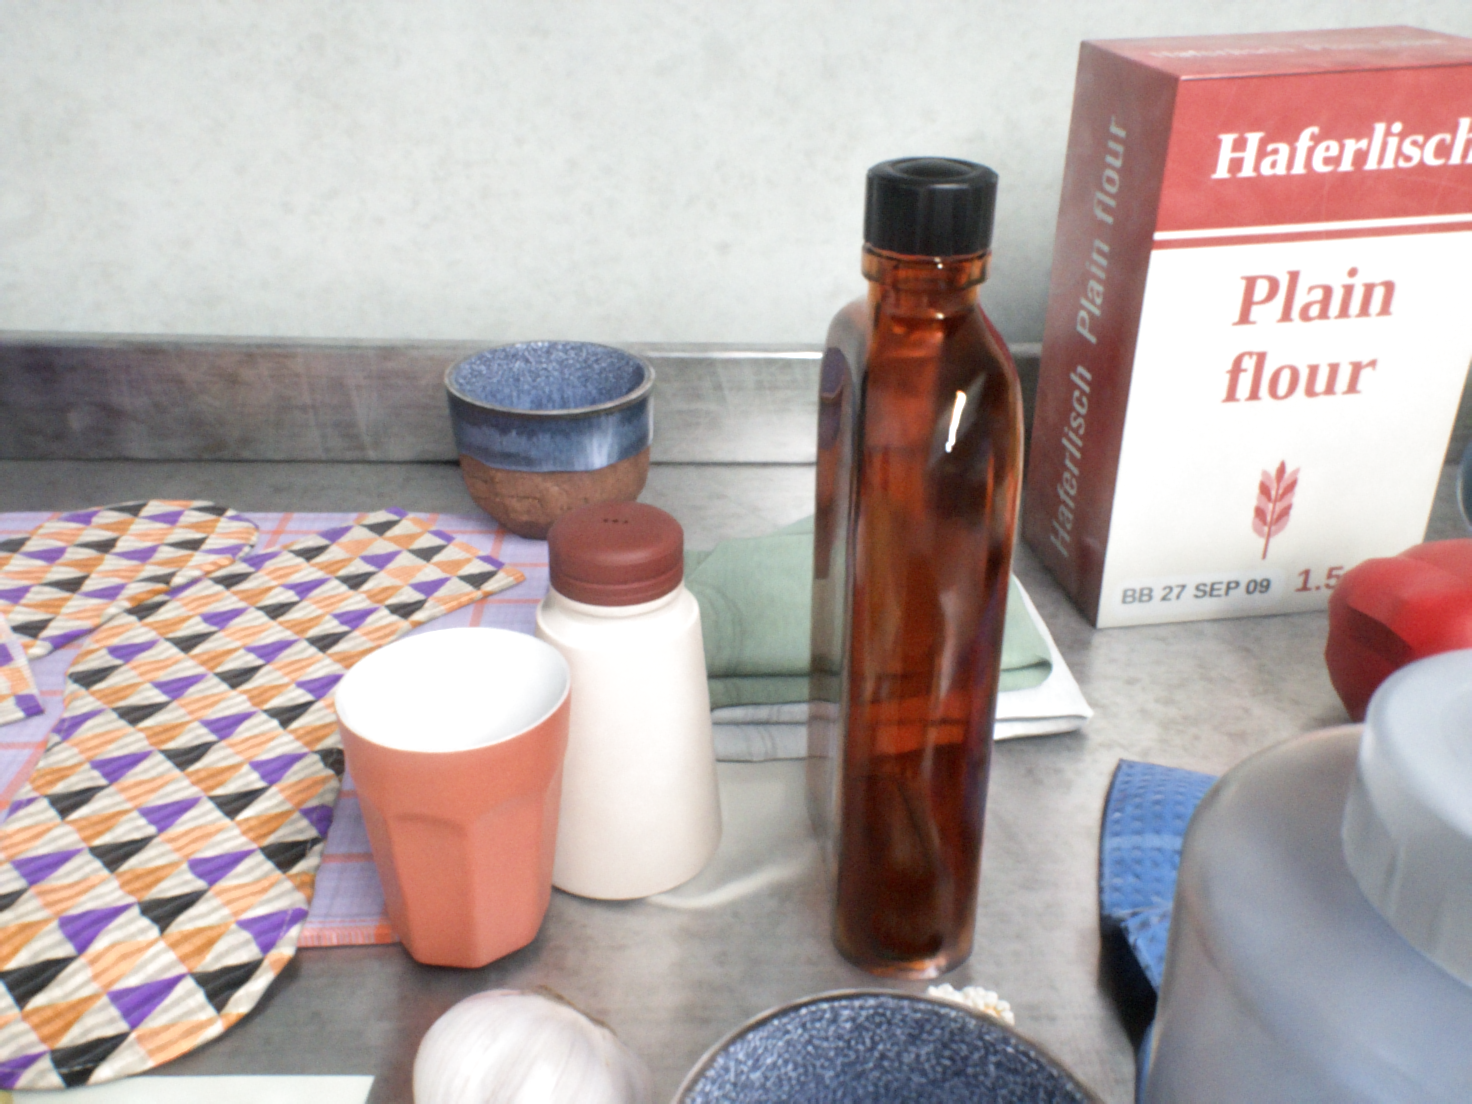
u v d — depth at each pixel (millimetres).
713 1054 288
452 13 668
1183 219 507
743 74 683
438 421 699
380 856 390
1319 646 570
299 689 513
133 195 698
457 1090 311
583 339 736
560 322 732
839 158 702
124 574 586
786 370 694
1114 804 468
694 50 678
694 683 417
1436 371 554
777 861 445
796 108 691
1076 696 512
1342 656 502
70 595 570
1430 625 466
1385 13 686
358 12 666
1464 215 528
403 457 706
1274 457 557
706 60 680
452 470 703
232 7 664
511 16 669
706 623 543
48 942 403
